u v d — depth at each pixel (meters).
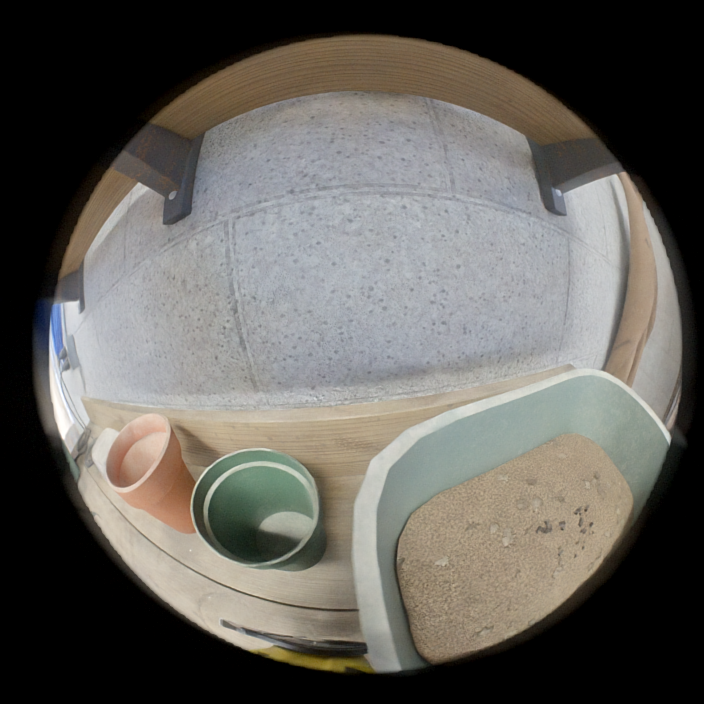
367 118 0.109
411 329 0.202
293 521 0.162
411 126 0.115
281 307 0.182
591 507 0.061
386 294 0.187
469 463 0.149
